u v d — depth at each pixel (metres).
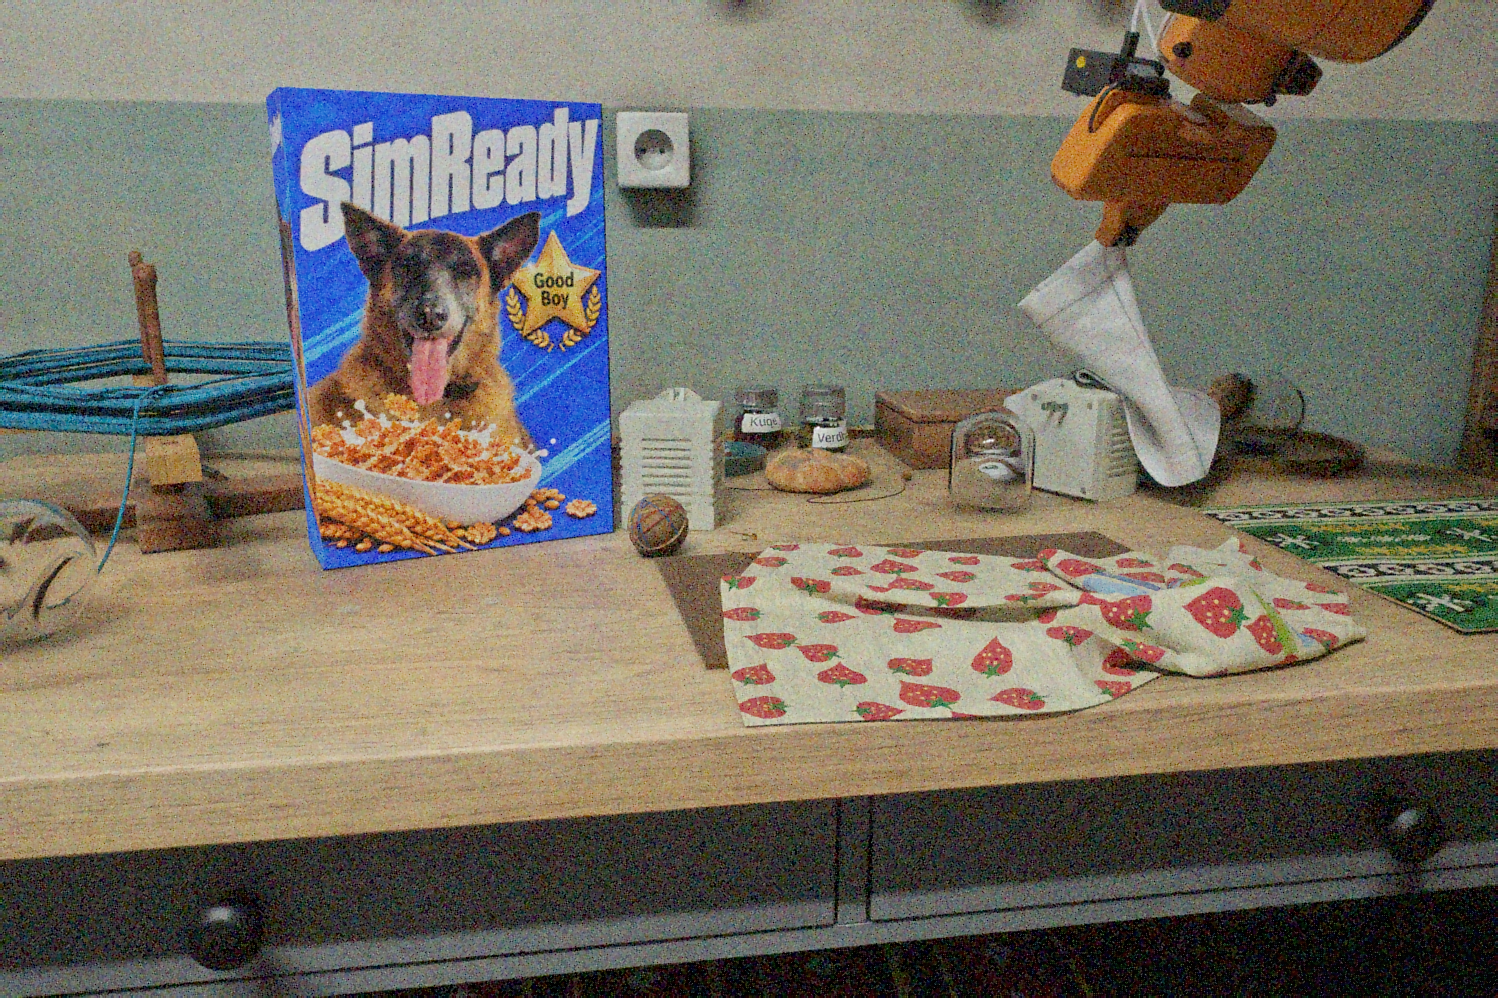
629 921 0.589
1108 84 0.882
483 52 1.132
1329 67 1.266
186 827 0.502
